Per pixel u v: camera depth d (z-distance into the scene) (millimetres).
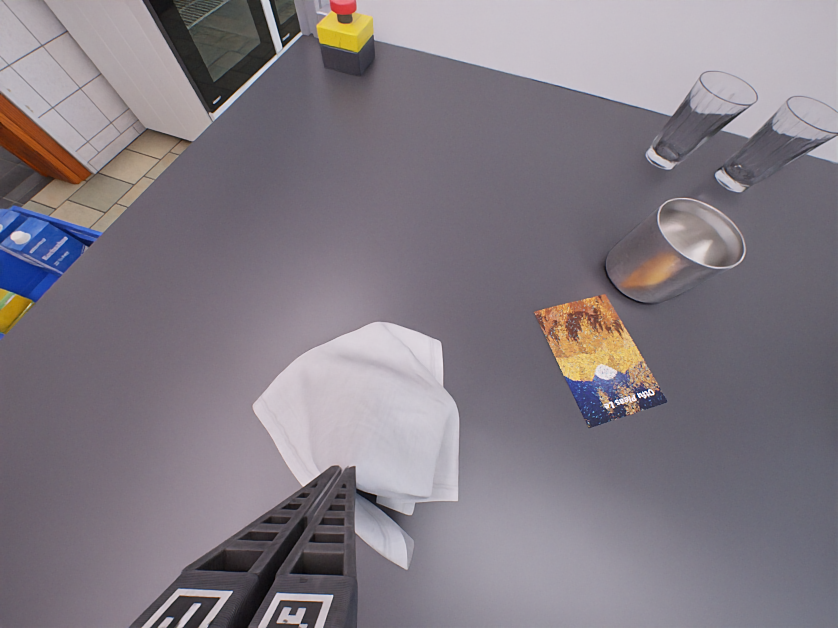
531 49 453
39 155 1247
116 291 289
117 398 248
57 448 230
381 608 203
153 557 207
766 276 345
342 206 350
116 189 1397
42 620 189
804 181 424
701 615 211
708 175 414
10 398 243
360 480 129
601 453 253
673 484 246
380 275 314
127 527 213
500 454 249
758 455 260
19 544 204
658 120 462
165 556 207
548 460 249
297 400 249
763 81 399
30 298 778
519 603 209
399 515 227
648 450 257
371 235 335
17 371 252
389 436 158
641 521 234
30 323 270
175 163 363
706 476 250
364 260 320
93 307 280
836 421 277
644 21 388
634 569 220
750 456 259
